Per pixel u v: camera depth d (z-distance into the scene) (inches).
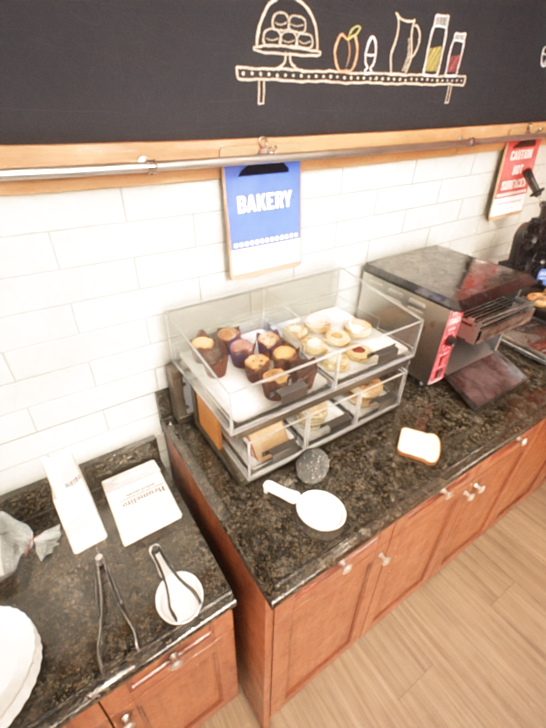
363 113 41.94
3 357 33.69
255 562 32.56
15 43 25.52
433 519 48.92
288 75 35.73
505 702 54.31
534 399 50.50
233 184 36.38
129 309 37.64
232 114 34.63
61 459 38.78
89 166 28.43
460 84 47.47
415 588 60.73
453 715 53.01
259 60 33.80
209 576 37.17
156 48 29.52
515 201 62.90
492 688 55.46
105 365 39.09
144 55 29.33
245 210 38.05
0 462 38.05
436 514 48.58
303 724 51.81
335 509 36.35
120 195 32.55
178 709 43.03
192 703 44.42
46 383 36.71
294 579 31.51
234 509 36.32
